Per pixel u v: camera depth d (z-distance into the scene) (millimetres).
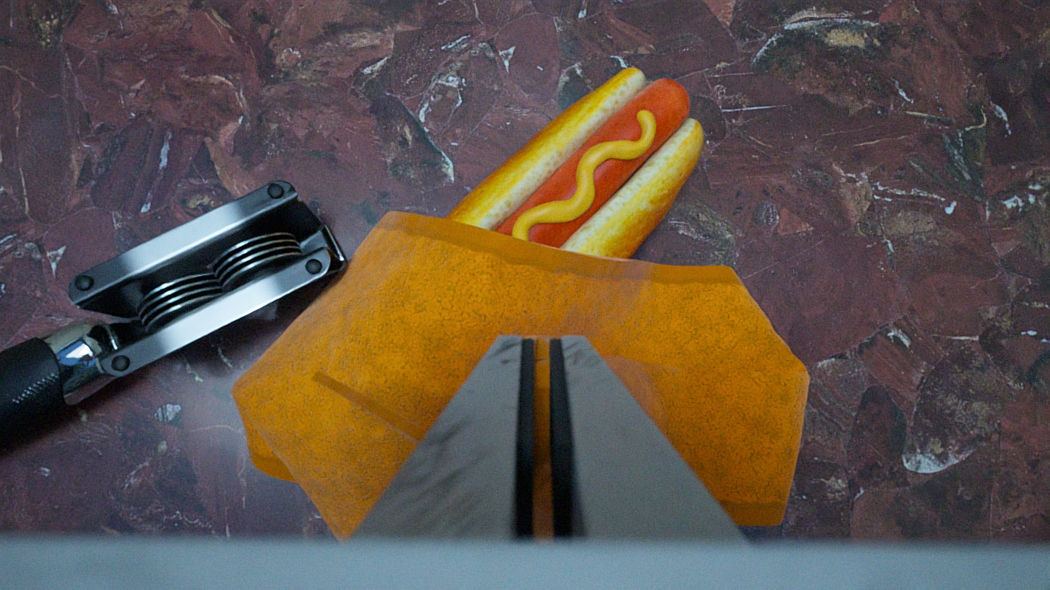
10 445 232
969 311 257
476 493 57
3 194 246
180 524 231
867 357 252
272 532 232
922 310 256
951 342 255
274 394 207
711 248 256
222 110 256
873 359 252
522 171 213
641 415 73
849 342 253
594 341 230
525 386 84
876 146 267
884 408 249
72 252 244
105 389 237
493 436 68
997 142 270
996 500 246
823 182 263
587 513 54
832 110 268
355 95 260
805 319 254
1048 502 246
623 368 210
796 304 254
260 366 220
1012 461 248
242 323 243
